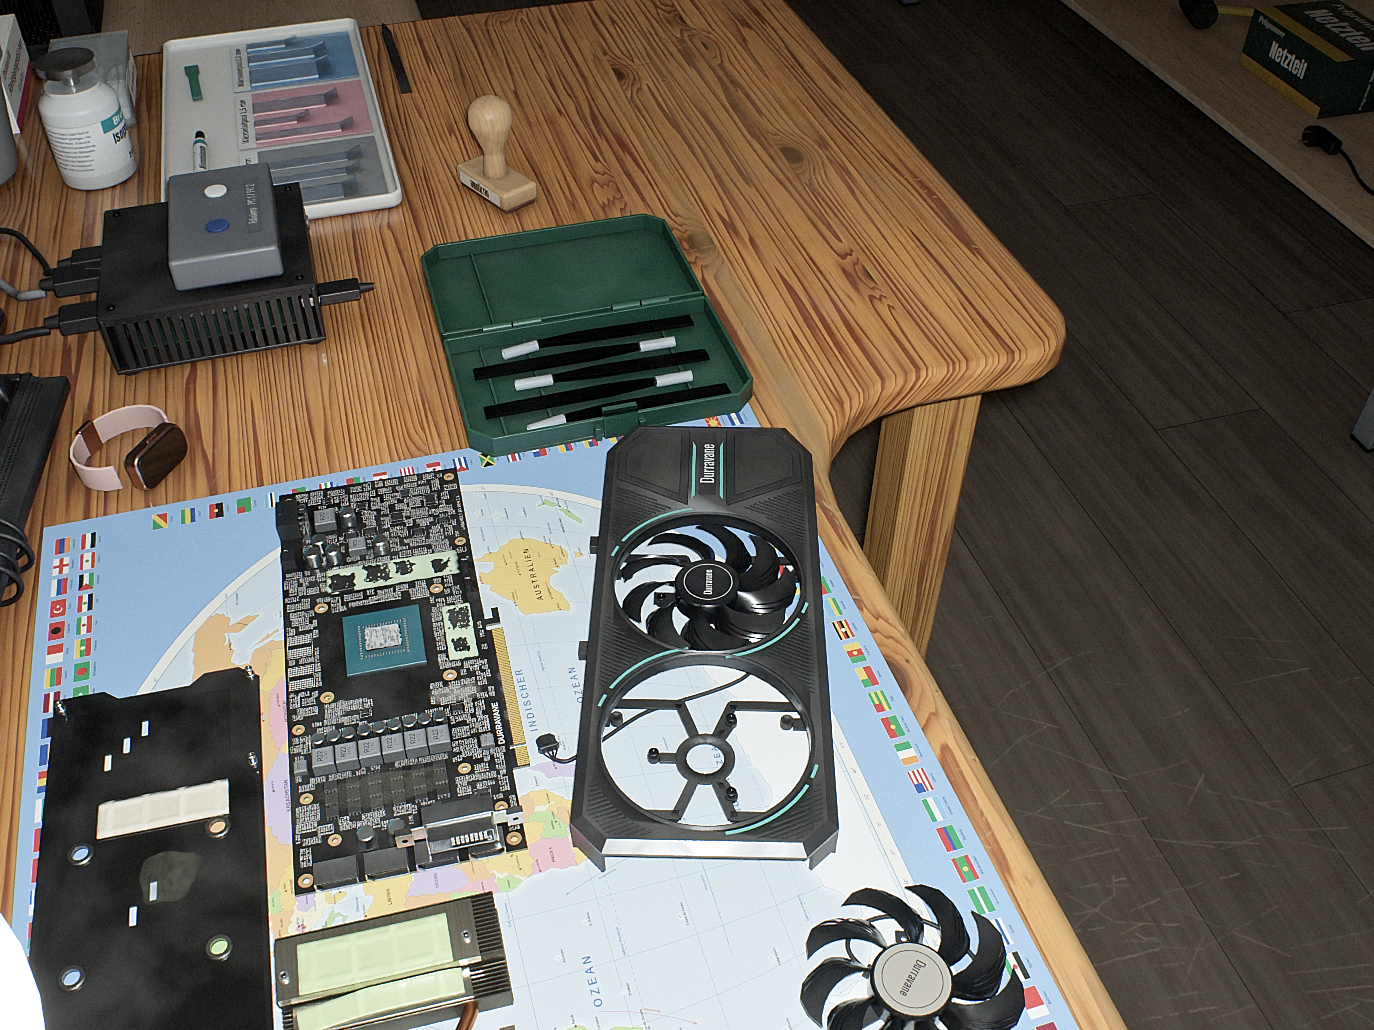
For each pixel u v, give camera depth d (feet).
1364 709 5.005
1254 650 5.226
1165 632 5.296
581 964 1.667
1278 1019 4.086
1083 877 4.468
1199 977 4.194
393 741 1.886
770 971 1.661
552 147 3.272
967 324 2.720
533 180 3.149
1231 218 7.708
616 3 3.949
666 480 2.232
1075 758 4.836
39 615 2.098
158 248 2.643
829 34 9.582
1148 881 4.456
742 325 2.711
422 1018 1.589
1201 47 8.131
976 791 1.871
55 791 1.846
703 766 1.894
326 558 2.177
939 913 1.678
